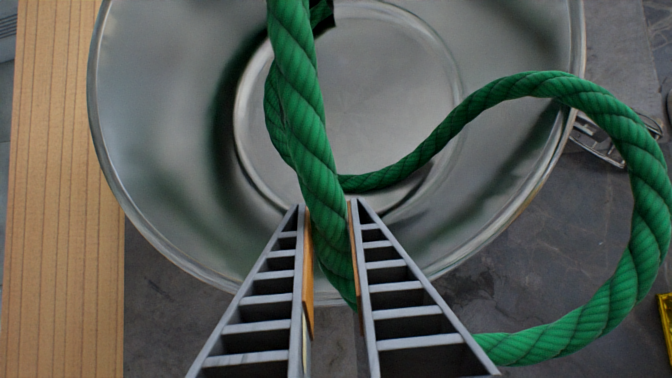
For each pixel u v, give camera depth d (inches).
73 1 14.27
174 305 11.98
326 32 12.37
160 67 10.20
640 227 5.72
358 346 10.96
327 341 11.12
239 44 11.96
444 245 7.46
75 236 12.95
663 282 10.00
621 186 10.45
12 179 13.65
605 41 11.03
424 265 7.15
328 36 12.34
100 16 8.99
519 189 7.06
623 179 10.47
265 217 10.82
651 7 10.95
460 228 7.67
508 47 9.16
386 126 11.65
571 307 10.25
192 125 10.90
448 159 11.12
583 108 6.55
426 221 9.25
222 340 3.73
